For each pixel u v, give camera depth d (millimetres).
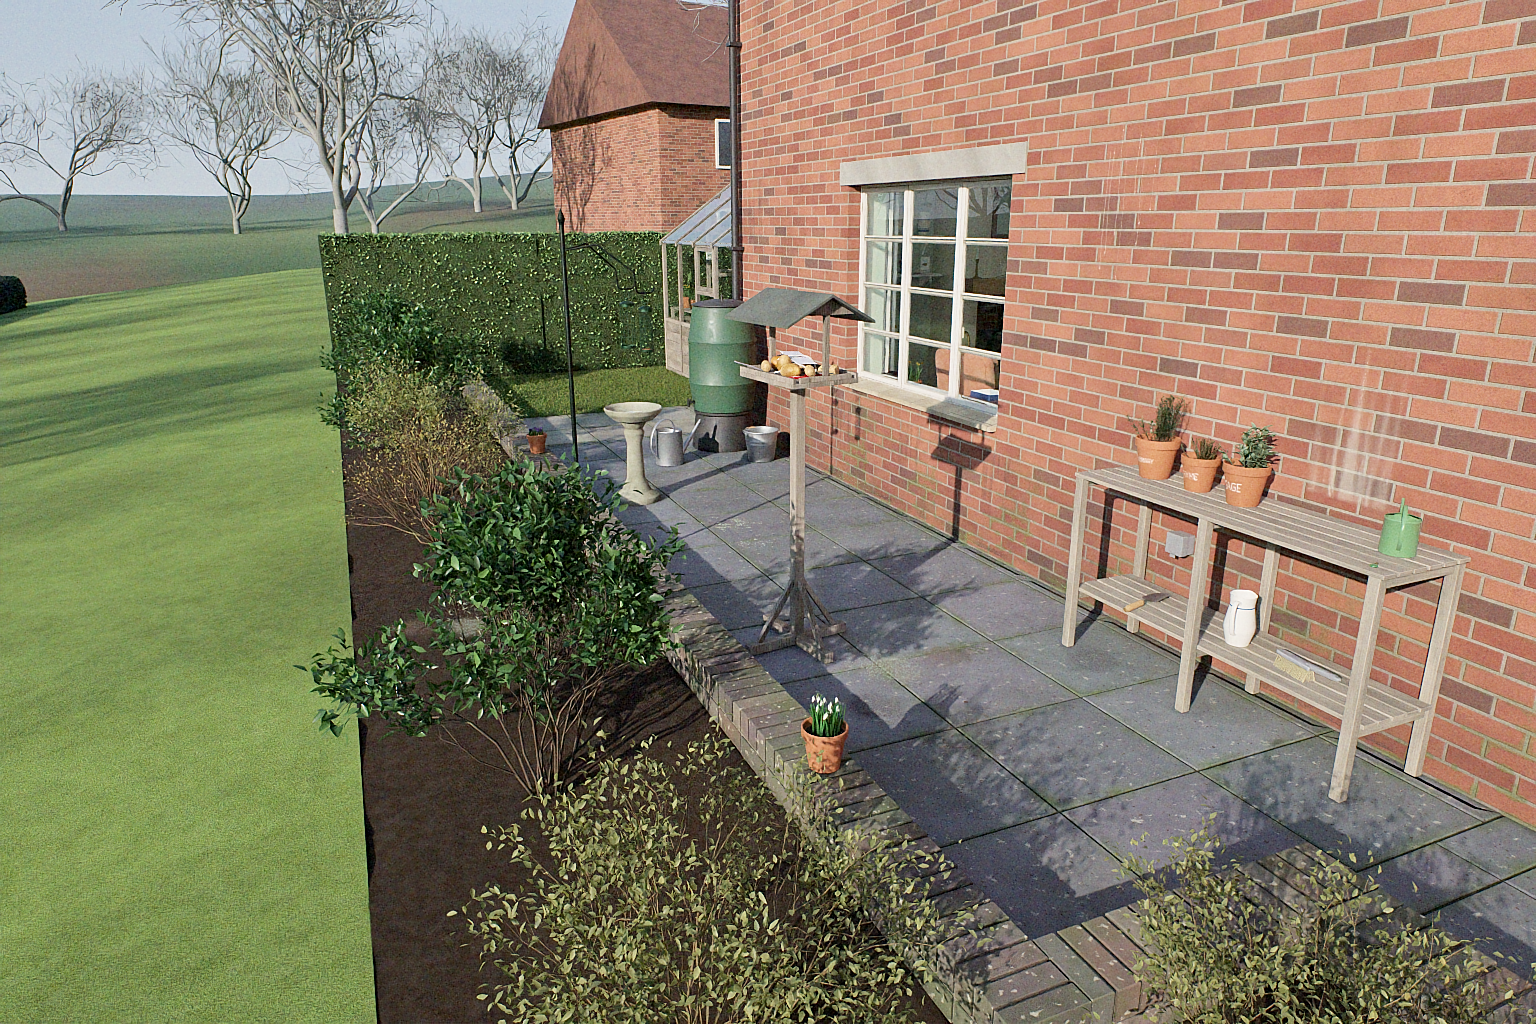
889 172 6059
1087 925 2393
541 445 7235
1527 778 3063
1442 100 3059
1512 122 2887
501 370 12058
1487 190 2971
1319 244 3496
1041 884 2808
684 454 7996
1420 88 3115
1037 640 4444
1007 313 5172
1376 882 2816
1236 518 3535
